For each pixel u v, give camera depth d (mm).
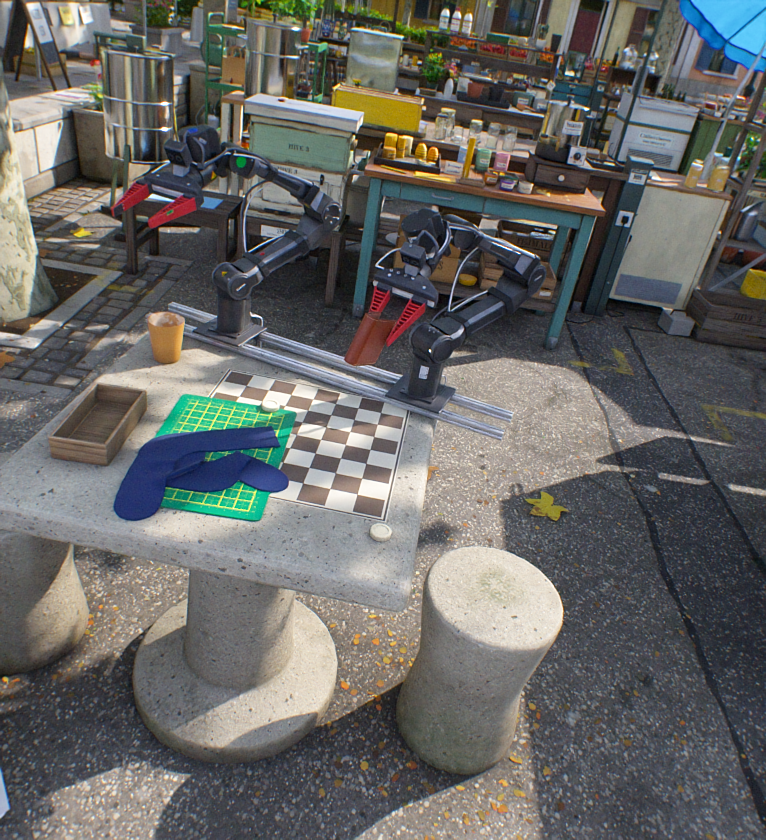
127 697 1652
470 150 3459
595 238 4155
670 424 3286
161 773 1511
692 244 4309
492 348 3718
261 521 1146
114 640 1783
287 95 3919
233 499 1178
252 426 1376
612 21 10376
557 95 10344
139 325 3309
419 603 2057
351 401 1525
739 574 2406
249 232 3668
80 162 5110
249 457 1238
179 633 1734
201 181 1406
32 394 2675
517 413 3146
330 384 1577
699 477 2916
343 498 1230
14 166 3011
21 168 4459
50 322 3196
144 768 1515
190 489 1179
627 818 1588
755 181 4439
